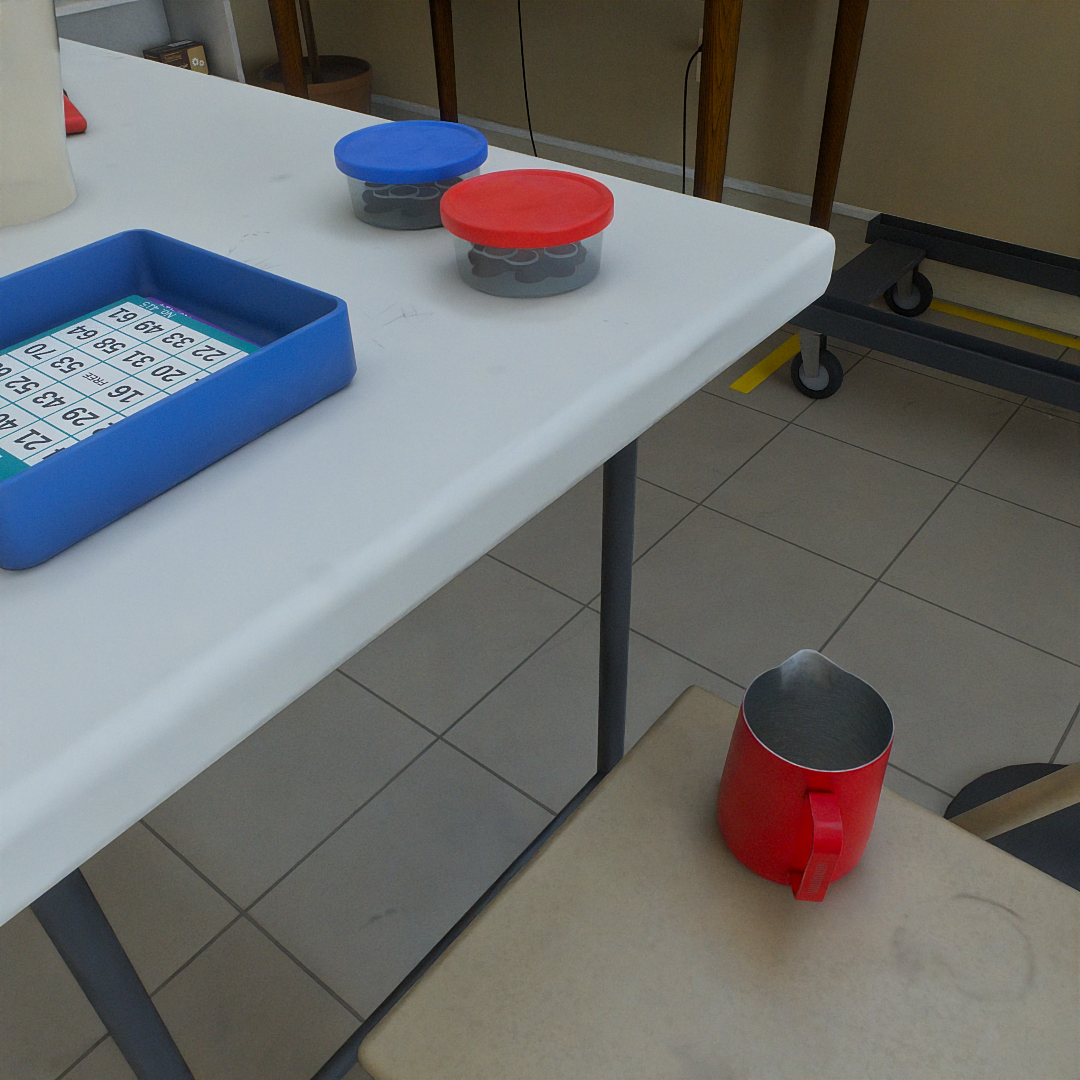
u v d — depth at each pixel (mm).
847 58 1930
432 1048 518
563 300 547
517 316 533
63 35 2419
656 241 606
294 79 2239
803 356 1821
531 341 511
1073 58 1808
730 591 1460
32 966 1036
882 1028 524
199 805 1187
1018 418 1802
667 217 635
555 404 463
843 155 2165
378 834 1151
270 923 1068
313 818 1170
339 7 2875
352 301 551
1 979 1026
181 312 518
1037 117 1893
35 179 640
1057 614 1409
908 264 1933
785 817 549
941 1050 515
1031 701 1286
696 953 556
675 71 2314
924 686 1310
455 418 456
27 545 370
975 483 1652
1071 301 2009
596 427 472
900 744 1237
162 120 815
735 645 1375
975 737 1243
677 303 541
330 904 1084
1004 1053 513
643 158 2471
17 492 358
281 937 1055
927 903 578
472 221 535
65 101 814
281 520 399
